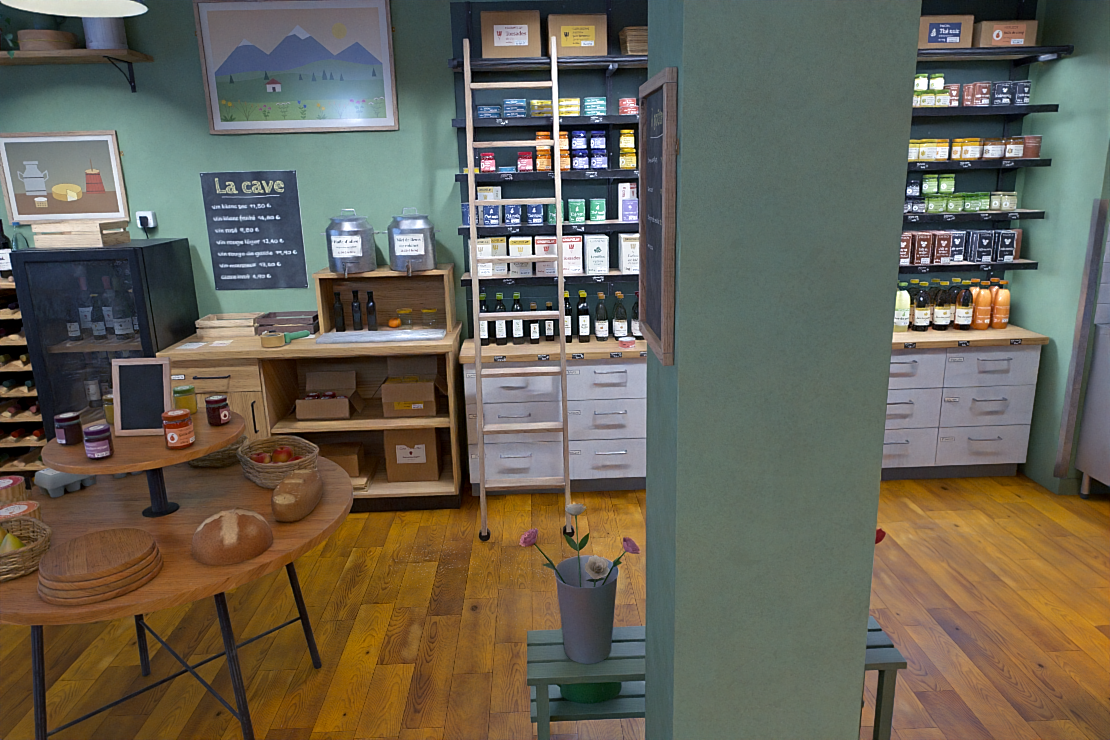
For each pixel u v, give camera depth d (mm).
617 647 1926
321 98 3991
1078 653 2760
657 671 1607
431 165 4102
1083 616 2980
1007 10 4001
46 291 3790
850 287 1238
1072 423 3952
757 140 1176
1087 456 3913
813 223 1210
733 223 1206
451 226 4186
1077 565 3350
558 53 3739
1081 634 2869
